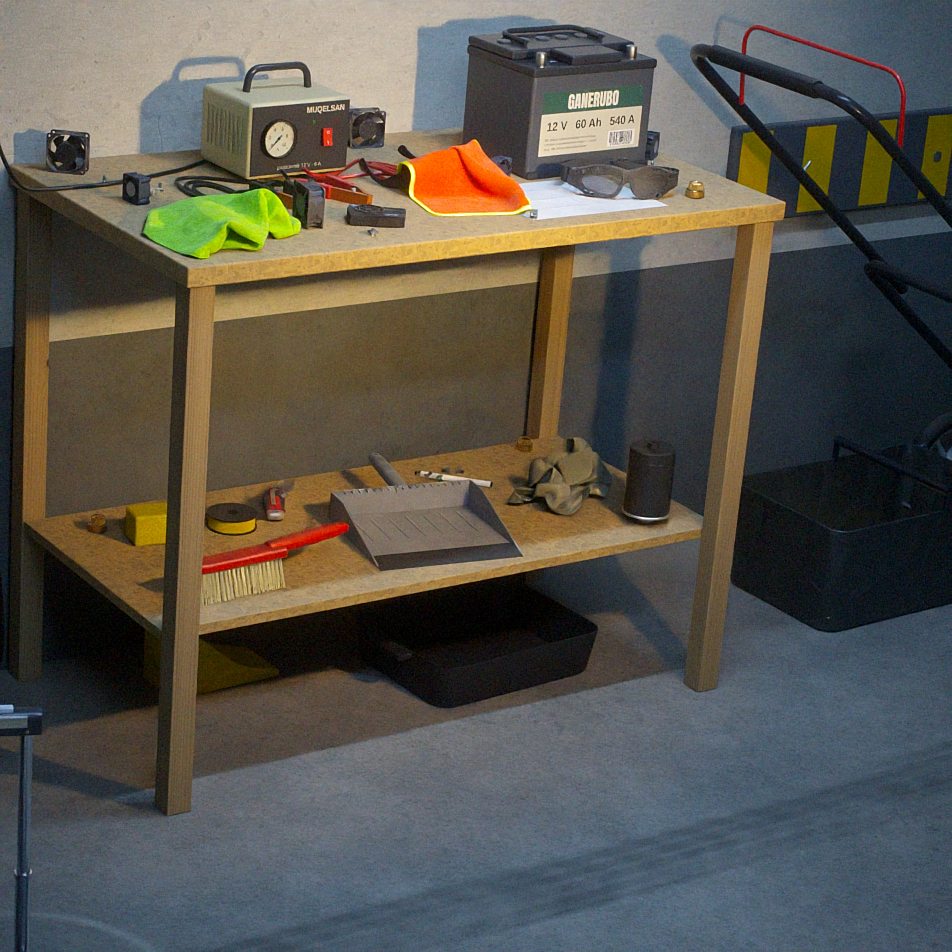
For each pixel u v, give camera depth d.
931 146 5.117
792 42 4.859
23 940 2.816
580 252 4.752
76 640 4.437
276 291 4.421
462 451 4.680
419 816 4.026
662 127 4.758
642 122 4.321
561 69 4.184
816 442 5.249
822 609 4.761
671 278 4.892
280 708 4.327
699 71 4.588
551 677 4.489
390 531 4.305
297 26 4.268
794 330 5.111
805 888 3.915
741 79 4.618
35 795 3.993
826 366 5.192
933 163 5.136
